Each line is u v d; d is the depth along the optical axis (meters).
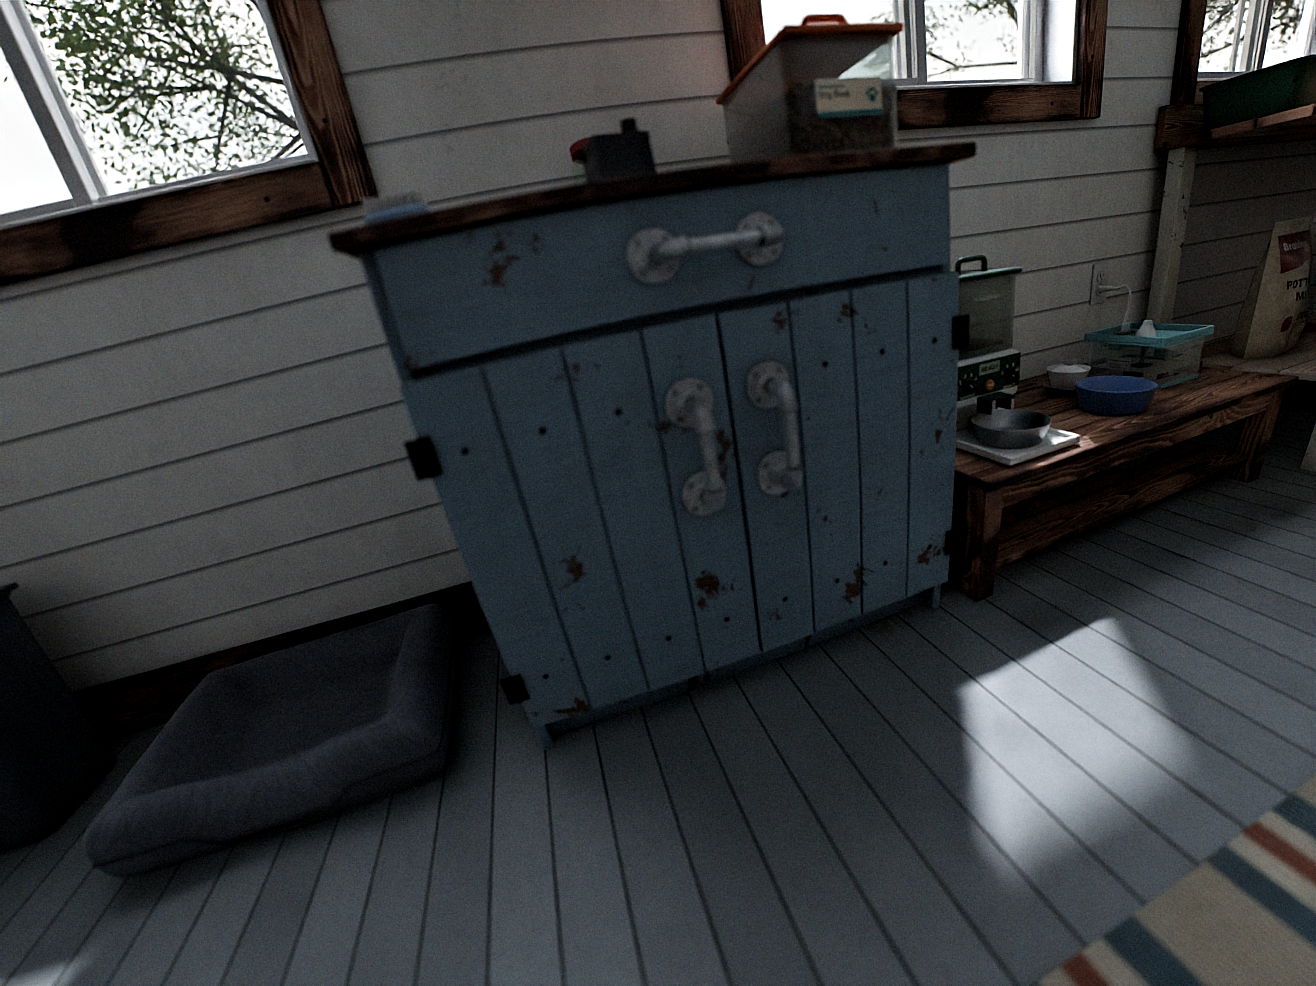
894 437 0.758
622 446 0.648
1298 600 0.756
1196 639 0.737
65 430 0.803
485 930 0.558
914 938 0.477
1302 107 0.933
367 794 0.734
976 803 0.592
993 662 0.796
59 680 0.844
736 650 0.815
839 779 0.667
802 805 0.643
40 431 0.792
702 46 0.878
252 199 0.762
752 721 0.793
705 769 0.726
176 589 0.946
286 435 0.915
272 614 1.019
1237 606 0.777
